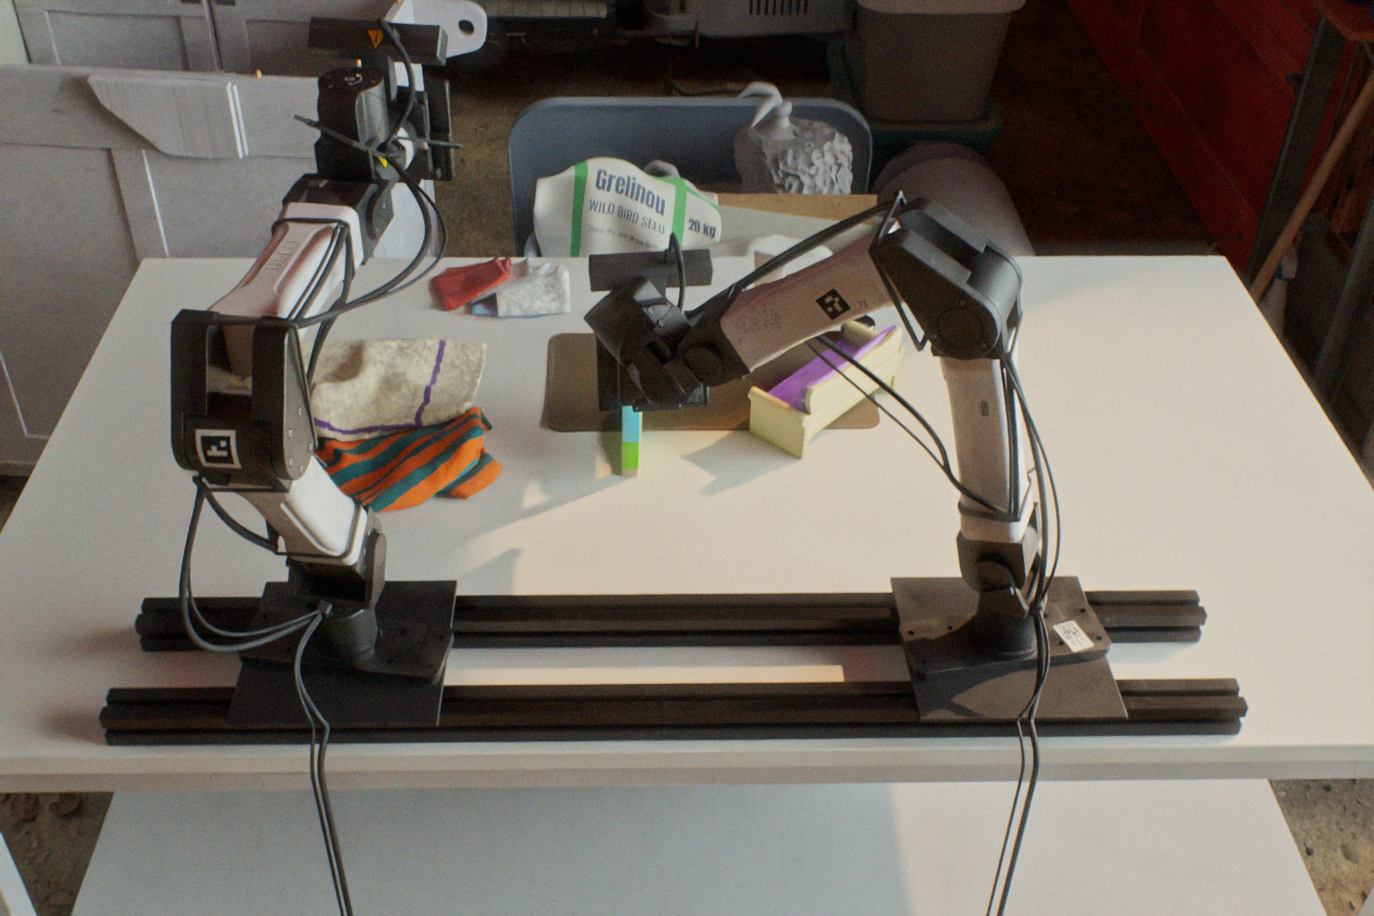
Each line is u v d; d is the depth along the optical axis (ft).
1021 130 13.441
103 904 5.909
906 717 4.522
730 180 10.475
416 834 6.199
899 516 5.444
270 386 3.534
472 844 6.161
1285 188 10.053
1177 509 5.494
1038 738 4.594
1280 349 6.365
